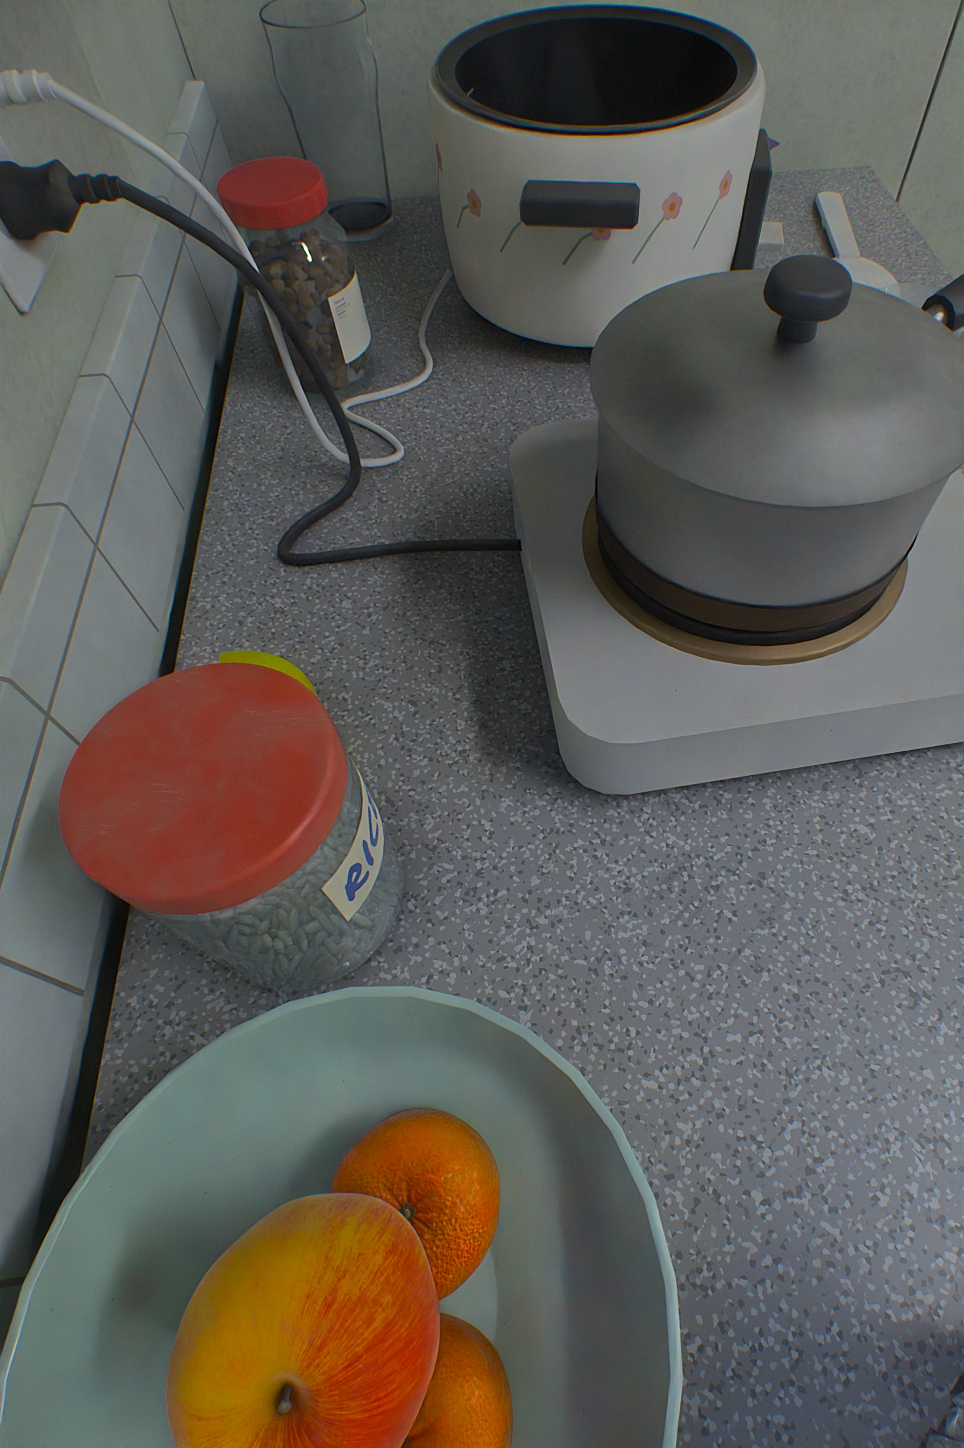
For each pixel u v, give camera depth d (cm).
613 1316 25.6
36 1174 29.5
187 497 55.3
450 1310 27.3
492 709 41.9
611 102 59.7
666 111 58.7
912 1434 26.0
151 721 26.3
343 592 46.6
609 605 37.6
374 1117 29.9
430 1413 22.2
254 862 23.5
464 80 53.2
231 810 24.5
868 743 37.3
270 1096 29.4
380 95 68.8
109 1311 25.5
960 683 34.8
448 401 56.5
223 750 25.6
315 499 51.0
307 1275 19.4
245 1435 18.1
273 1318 18.6
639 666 35.6
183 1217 27.6
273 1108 29.4
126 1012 33.6
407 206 72.5
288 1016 27.8
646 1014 33.3
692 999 33.6
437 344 60.4
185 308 54.1
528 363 58.9
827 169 75.5
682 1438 26.0
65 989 32.5
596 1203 27.2
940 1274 28.3
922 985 33.8
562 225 46.7
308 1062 29.6
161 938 35.3
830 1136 30.7
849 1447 25.8
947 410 29.5
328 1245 20.1
